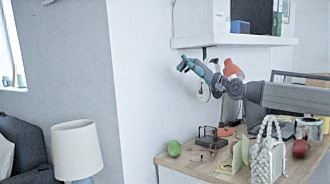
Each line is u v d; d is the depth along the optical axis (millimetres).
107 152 1150
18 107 2112
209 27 1044
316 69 2452
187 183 1067
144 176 1182
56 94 1449
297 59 2555
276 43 1537
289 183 854
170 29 1191
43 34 1405
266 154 793
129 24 1010
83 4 1038
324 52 2376
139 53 1068
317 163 1031
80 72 1180
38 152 1532
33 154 1511
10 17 2537
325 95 816
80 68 1172
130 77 1048
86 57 1110
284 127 1443
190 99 1375
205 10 1041
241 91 903
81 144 965
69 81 1287
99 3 954
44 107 1644
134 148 1113
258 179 829
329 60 2361
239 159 979
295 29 2512
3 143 1509
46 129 1706
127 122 1065
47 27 1346
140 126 1124
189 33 1129
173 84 1255
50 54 1393
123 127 1053
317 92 821
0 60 2561
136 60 1060
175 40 1170
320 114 834
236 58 1705
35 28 1472
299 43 2512
